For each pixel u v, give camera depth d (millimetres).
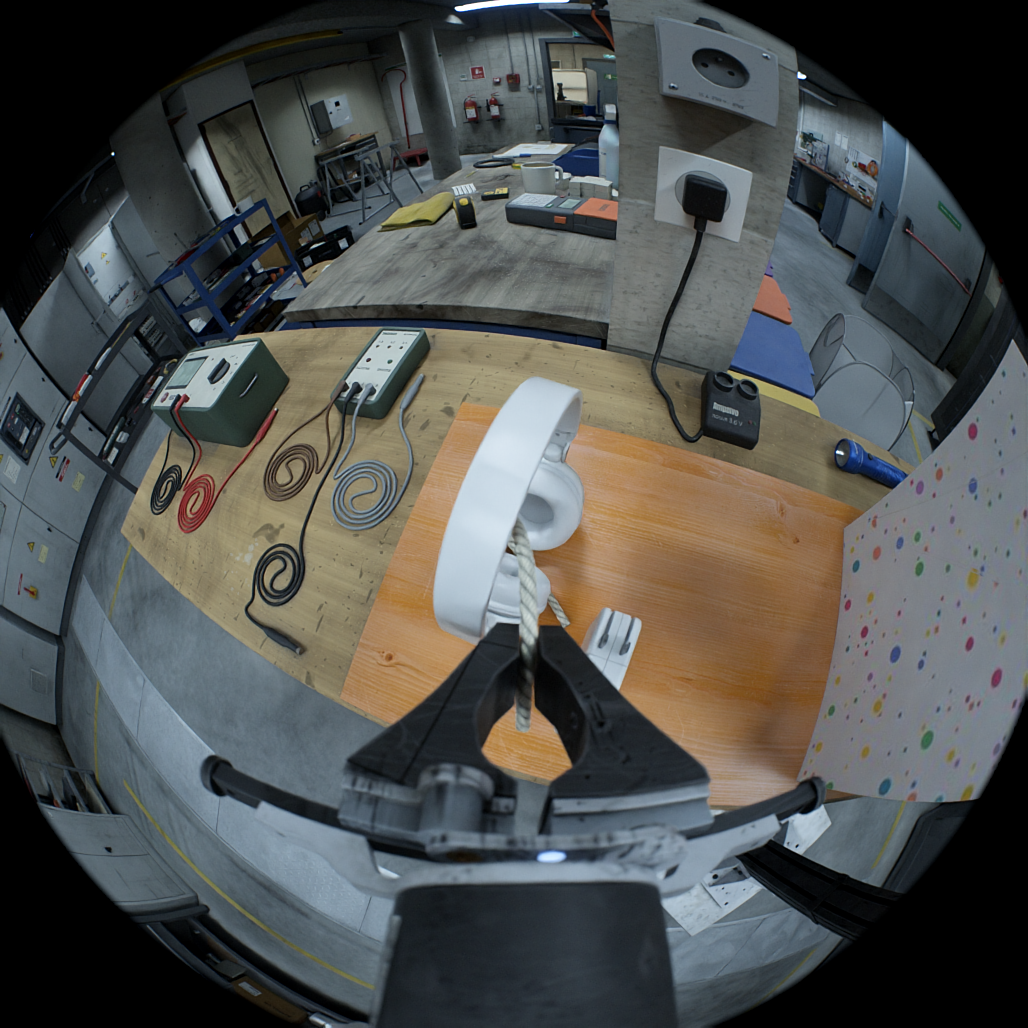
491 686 111
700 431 352
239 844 761
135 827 644
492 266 528
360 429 406
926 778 56
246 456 411
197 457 437
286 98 1494
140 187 496
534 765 250
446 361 435
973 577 83
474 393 407
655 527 319
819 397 879
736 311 302
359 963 514
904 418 642
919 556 155
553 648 130
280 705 1024
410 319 553
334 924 623
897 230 799
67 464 1189
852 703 183
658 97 129
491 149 3574
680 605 289
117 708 993
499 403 397
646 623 287
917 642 131
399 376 404
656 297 332
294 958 456
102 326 1273
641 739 87
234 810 833
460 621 181
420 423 398
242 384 381
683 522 318
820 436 342
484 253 552
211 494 397
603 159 610
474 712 98
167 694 1042
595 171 729
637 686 267
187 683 1064
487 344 441
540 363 417
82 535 1430
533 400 174
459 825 54
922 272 872
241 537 367
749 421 331
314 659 304
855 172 1360
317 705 1021
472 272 525
